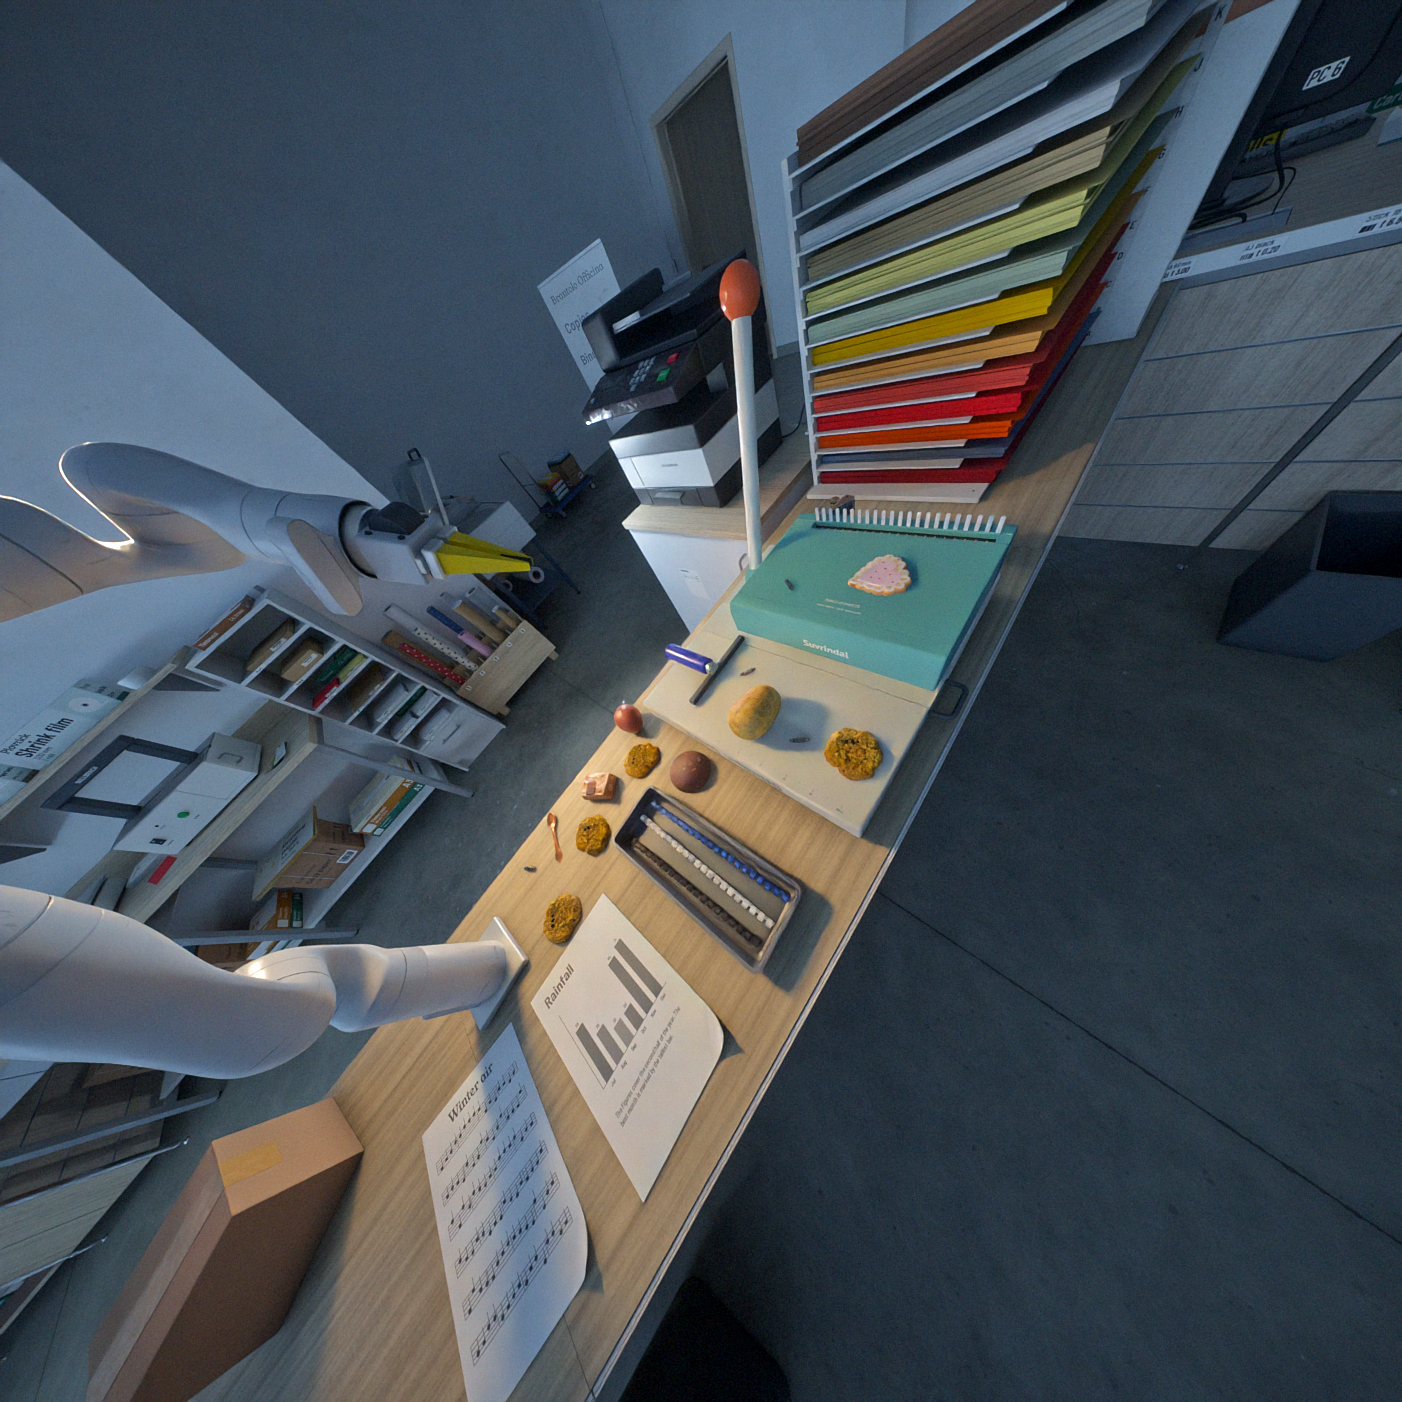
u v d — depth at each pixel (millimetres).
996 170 455
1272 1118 694
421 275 2912
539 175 3168
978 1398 665
